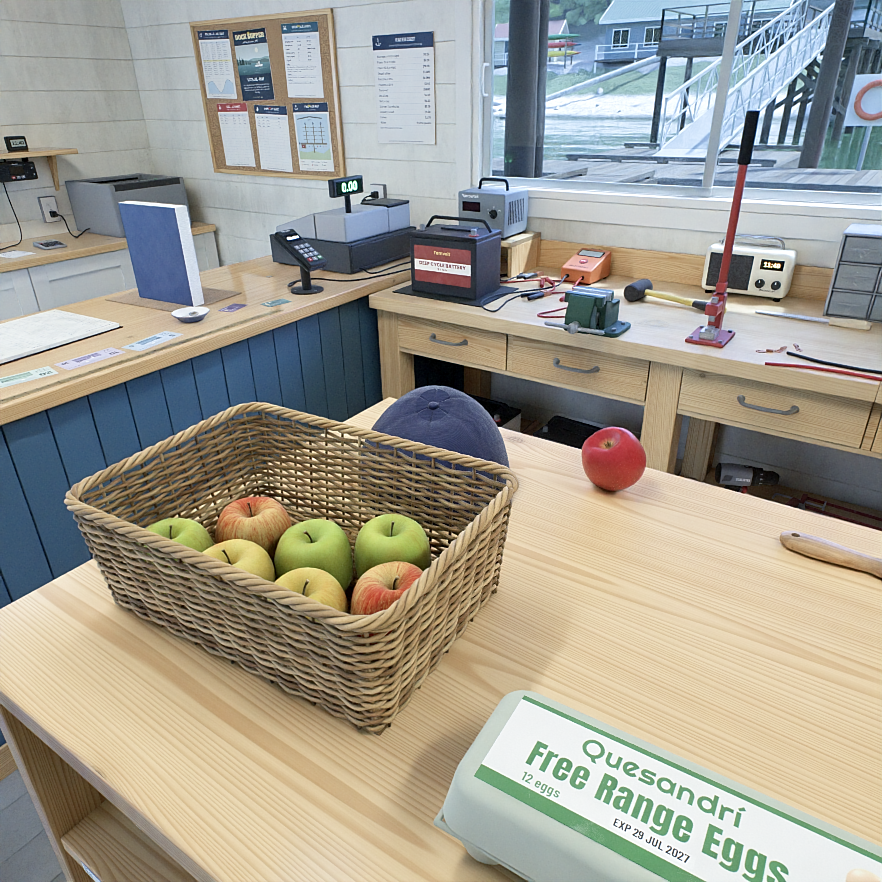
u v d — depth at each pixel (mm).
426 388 838
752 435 2478
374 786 488
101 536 597
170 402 1850
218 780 495
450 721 536
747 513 787
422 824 462
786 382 1672
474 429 792
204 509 746
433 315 2214
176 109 3541
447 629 584
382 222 2568
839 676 570
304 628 488
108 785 497
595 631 621
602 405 2781
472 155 2683
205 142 3513
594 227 2513
